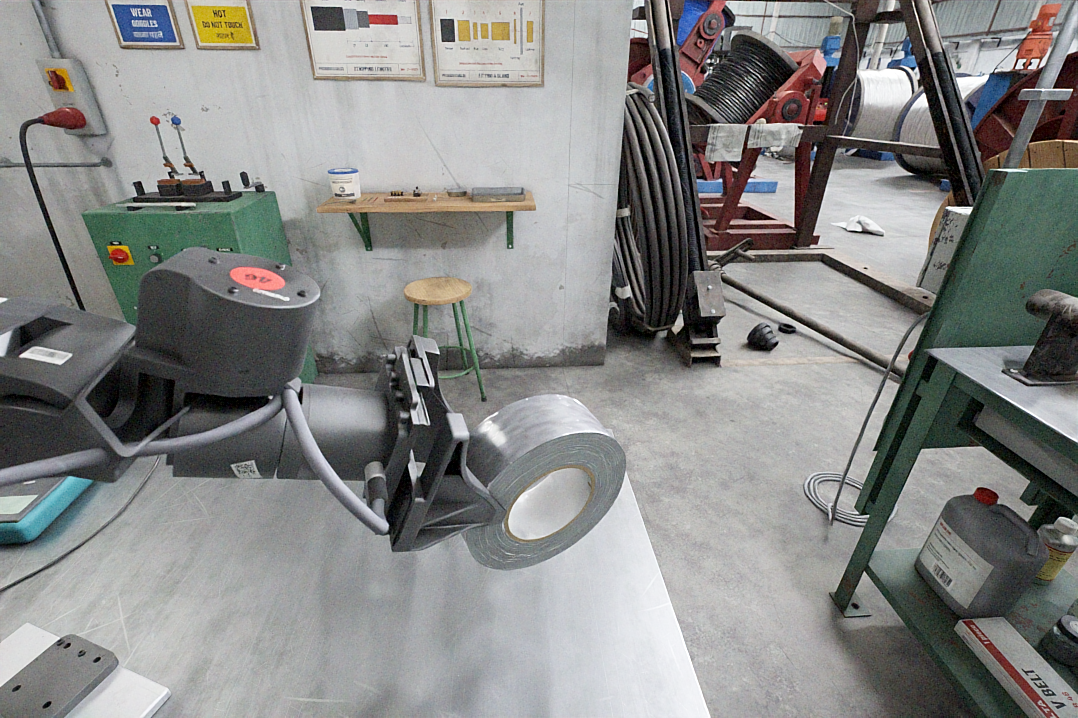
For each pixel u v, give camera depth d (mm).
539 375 2629
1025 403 933
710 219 5799
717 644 1361
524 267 2431
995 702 1051
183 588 546
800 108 4107
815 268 4232
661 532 1704
